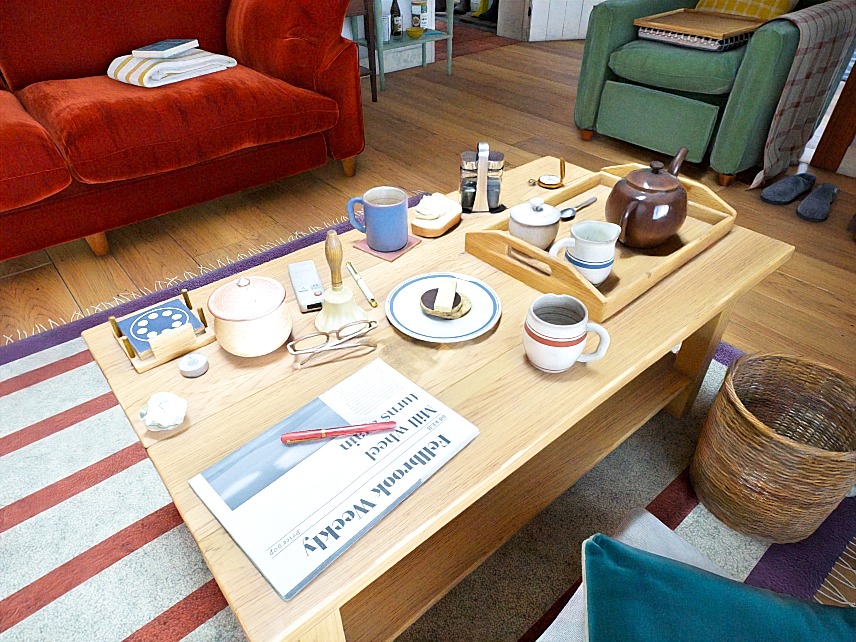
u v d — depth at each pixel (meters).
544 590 0.996
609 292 0.926
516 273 0.965
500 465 0.662
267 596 0.542
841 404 1.063
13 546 1.073
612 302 0.866
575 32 4.417
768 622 0.679
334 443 0.679
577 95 2.622
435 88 3.462
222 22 2.394
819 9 2.082
